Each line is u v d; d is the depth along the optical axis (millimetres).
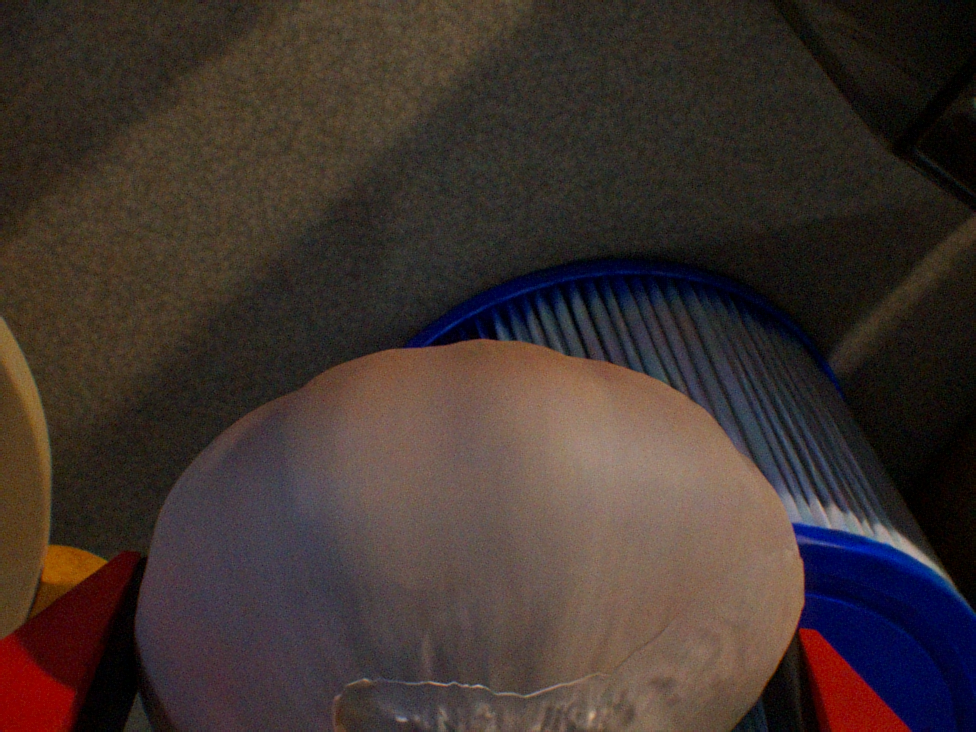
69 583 289
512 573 140
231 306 330
